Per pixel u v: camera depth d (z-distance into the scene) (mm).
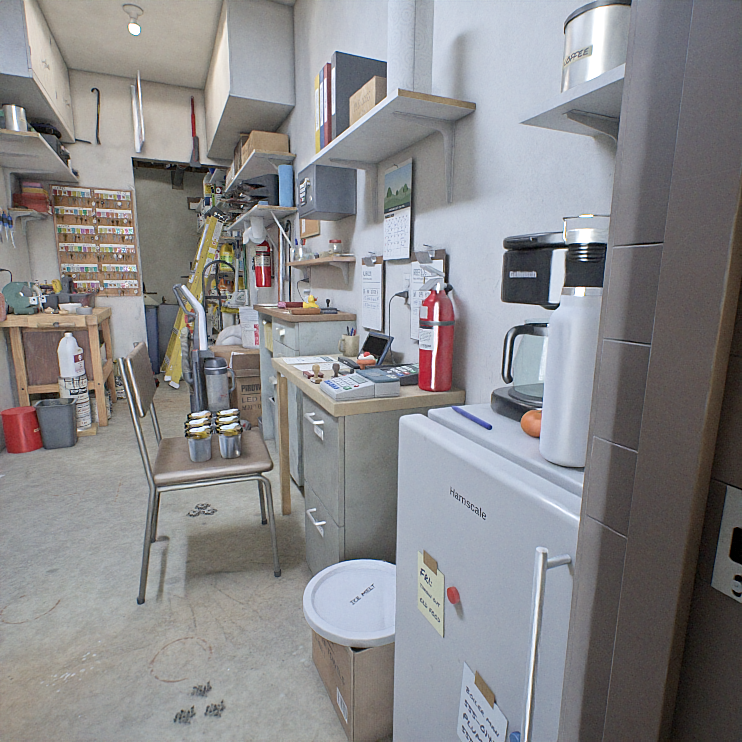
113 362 4180
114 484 2509
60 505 2272
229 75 2836
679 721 333
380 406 1372
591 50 807
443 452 727
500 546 613
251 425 3492
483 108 1315
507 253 820
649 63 320
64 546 1924
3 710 1192
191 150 4245
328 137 1797
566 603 513
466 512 680
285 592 1653
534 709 574
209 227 4655
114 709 1198
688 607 319
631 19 338
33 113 3193
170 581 1707
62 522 2114
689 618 322
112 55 3562
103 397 3460
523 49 1160
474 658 688
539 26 1108
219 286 5193
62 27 3171
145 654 1374
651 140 323
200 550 1905
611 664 384
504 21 1214
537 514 545
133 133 4045
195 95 4181
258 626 1489
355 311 2308
